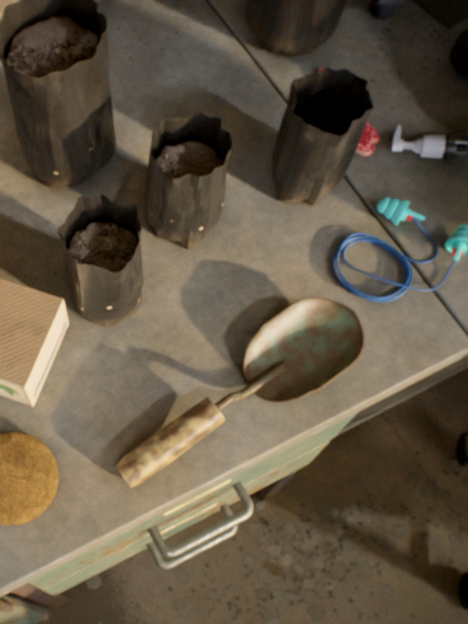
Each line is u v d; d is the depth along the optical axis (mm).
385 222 894
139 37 1030
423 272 866
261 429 808
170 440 769
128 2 1056
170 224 854
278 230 900
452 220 889
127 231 792
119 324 866
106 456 808
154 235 909
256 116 966
